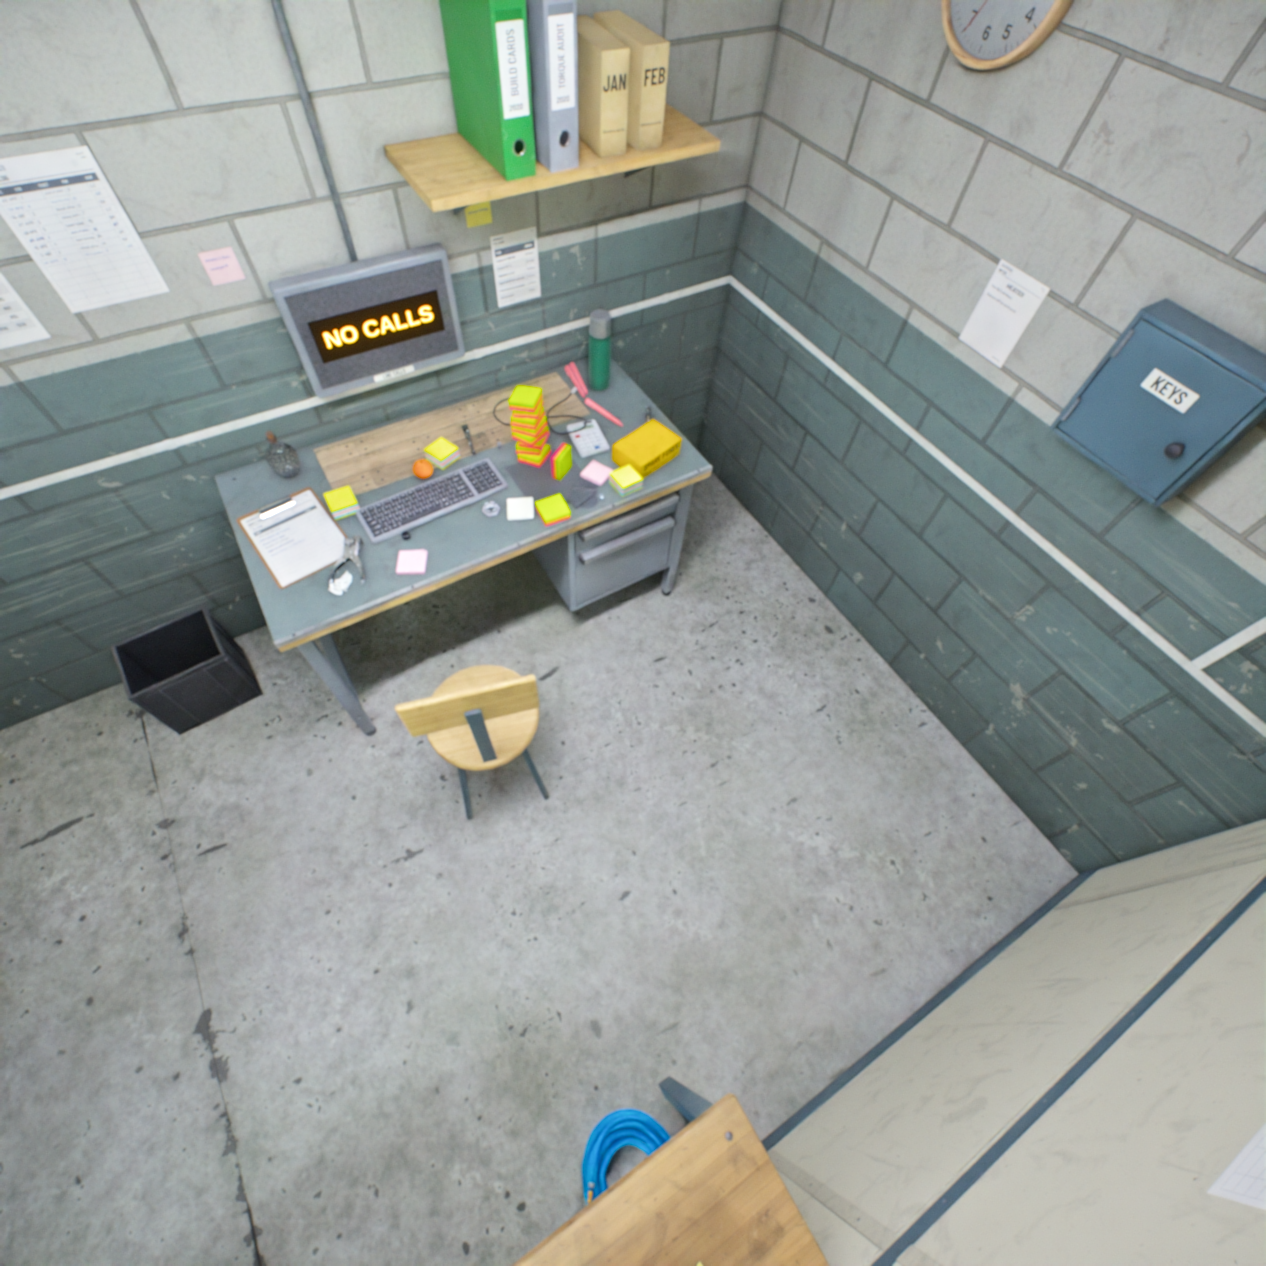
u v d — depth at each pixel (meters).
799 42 1.759
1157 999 1.104
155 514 1.921
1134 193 1.271
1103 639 1.718
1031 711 2.028
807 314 2.145
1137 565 1.563
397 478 1.952
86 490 1.764
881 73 1.601
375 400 2.017
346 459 1.984
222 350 1.677
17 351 1.456
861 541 2.381
